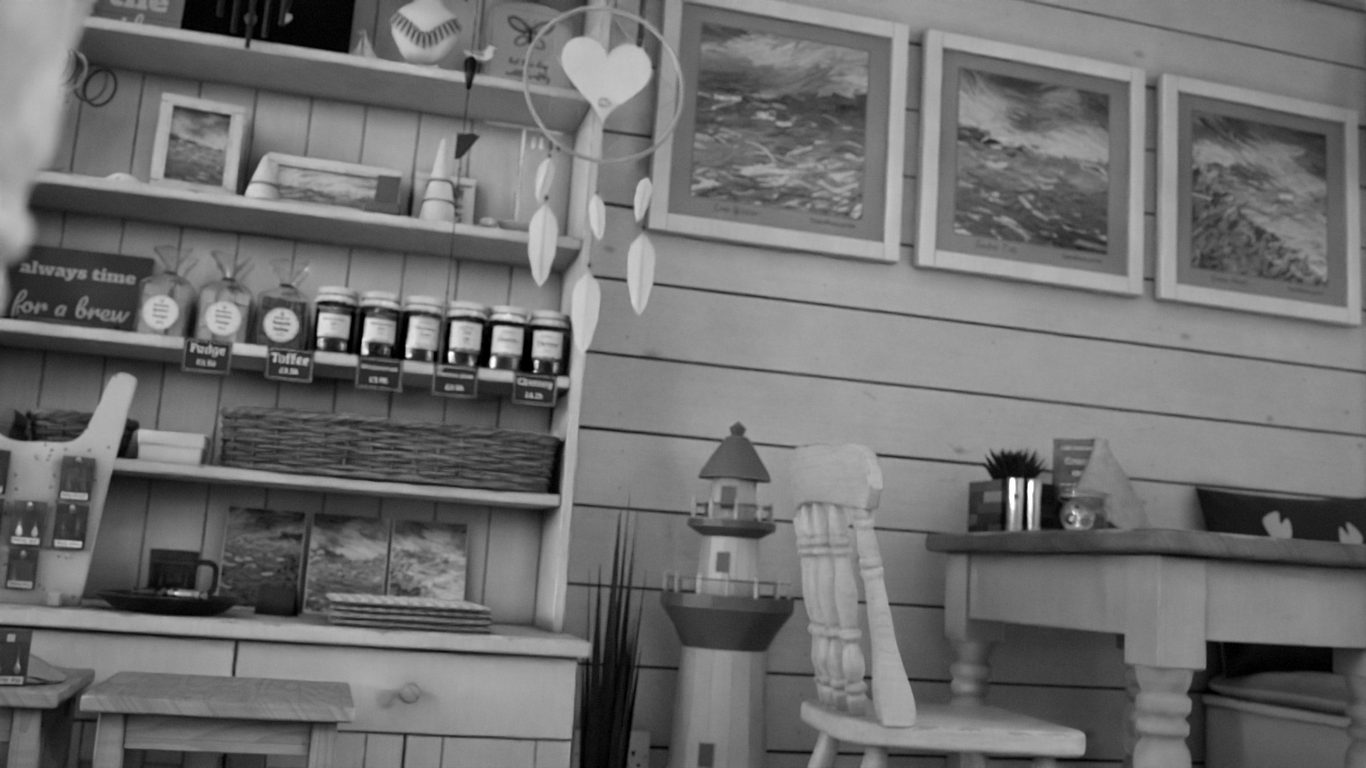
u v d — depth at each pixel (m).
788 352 2.673
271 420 2.339
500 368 2.326
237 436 2.178
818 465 2.038
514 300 2.523
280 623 1.974
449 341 2.307
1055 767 1.951
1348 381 3.019
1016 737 1.917
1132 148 2.908
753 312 2.664
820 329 2.697
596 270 2.592
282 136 2.449
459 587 2.402
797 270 2.701
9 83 0.219
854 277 2.731
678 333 2.618
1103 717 2.753
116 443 2.040
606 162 2.339
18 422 2.141
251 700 1.646
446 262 2.499
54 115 0.285
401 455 2.221
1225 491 2.850
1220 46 3.044
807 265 2.708
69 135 2.352
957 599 2.522
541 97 2.397
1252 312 2.963
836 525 1.996
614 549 2.532
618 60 2.371
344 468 2.194
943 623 2.686
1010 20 2.905
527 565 2.467
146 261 2.347
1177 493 2.865
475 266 2.512
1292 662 2.681
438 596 2.386
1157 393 2.883
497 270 2.522
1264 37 3.080
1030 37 2.913
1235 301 2.928
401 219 2.287
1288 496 2.939
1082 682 2.750
